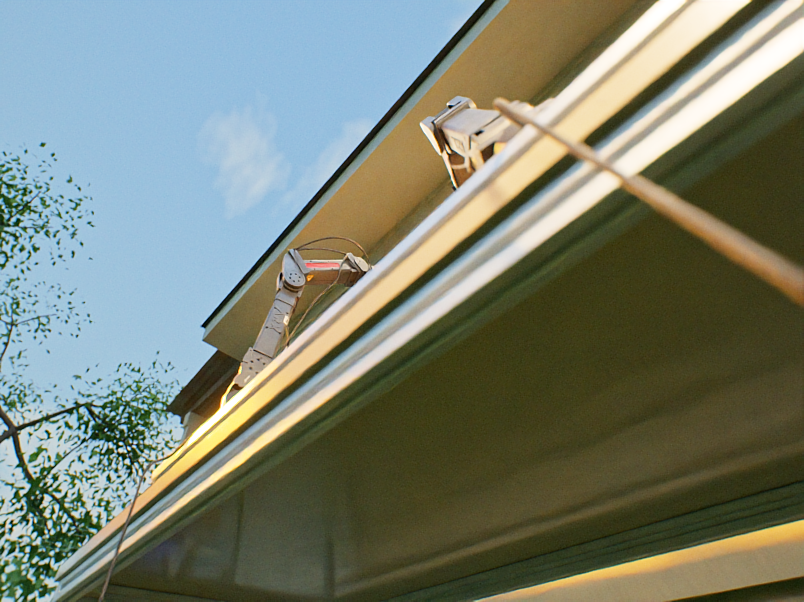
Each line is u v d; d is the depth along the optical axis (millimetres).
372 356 284
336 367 317
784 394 391
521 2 1468
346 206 2017
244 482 400
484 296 236
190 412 3157
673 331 321
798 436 454
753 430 440
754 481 539
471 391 369
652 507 594
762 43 171
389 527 614
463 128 475
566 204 209
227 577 777
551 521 621
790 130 212
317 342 346
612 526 648
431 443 434
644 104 200
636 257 267
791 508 538
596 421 414
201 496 419
